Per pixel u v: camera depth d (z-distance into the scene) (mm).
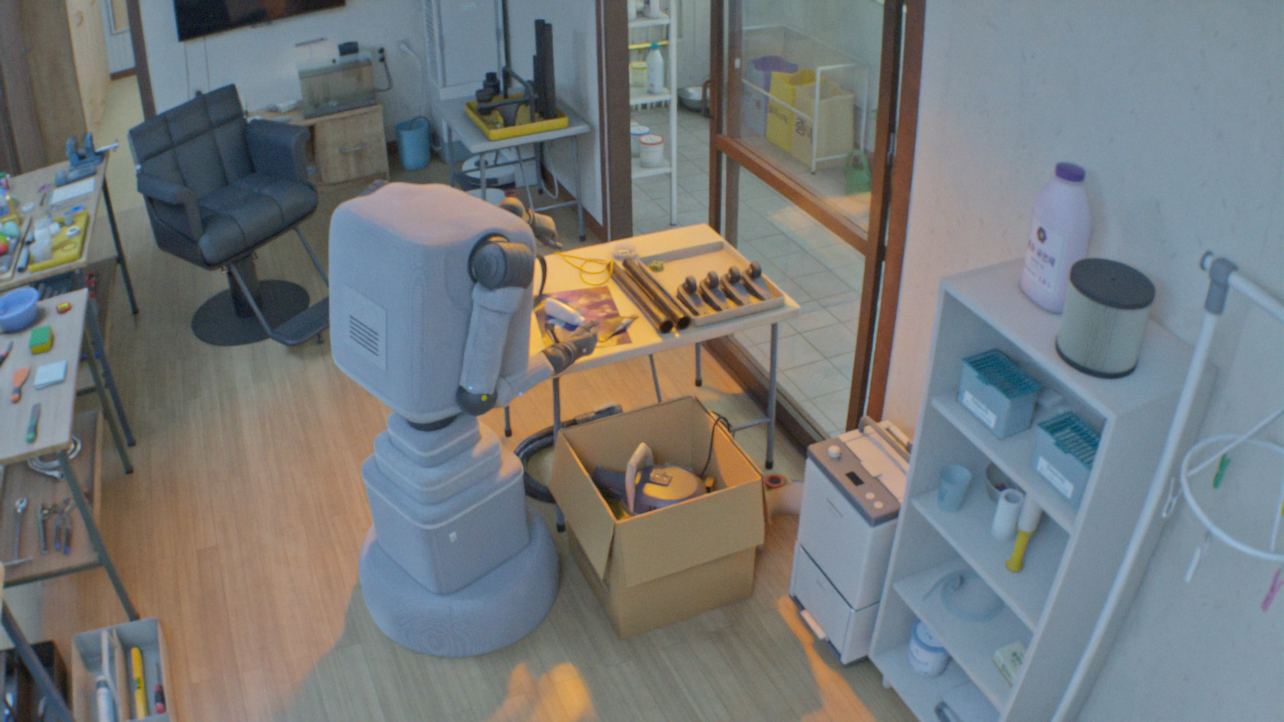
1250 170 1416
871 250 2707
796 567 2672
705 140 5750
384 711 2475
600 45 4099
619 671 2596
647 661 2624
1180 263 1640
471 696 2526
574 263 3183
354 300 2281
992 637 2135
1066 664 1927
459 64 5264
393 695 2523
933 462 2131
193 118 3855
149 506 3152
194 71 4986
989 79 2029
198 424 3548
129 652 2590
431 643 2605
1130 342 1538
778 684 2537
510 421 3440
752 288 2962
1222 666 1669
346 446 3433
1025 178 2010
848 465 2391
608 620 2753
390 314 2183
